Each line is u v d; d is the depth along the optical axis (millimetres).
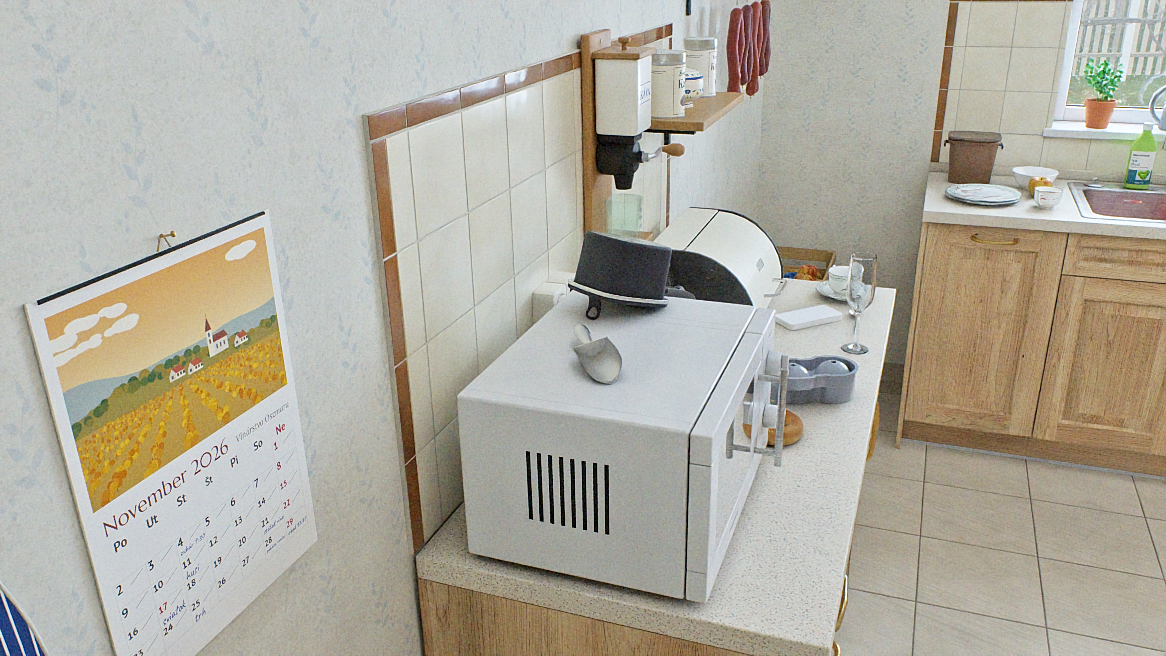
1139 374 3048
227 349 966
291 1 1003
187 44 873
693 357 1375
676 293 1760
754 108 3581
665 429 1179
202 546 965
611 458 1222
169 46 853
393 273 1243
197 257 911
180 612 945
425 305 1335
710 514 1205
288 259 1049
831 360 1786
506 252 1575
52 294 761
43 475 779
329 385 1151
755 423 1484
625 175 1891
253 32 954
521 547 1331
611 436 1210
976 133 3378
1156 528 2944
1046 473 3256
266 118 987
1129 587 2682
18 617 712
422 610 1426
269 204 1008
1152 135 3205
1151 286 2940
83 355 798
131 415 856
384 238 1213
